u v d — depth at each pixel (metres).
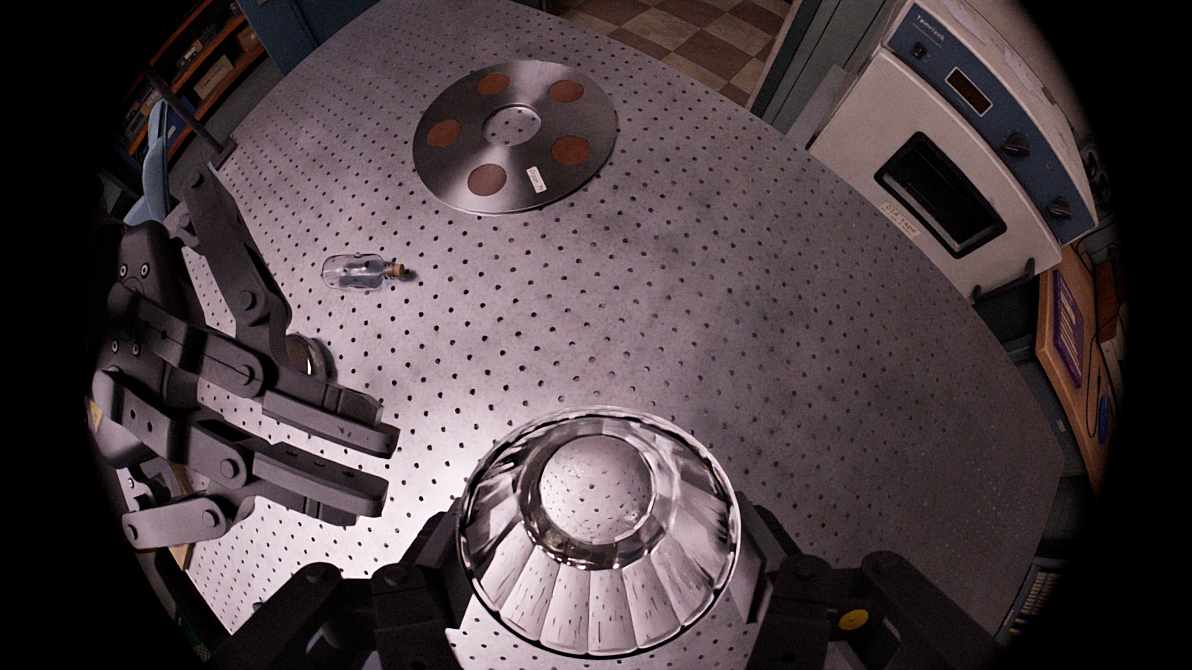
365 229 0.439
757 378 0.415
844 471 0.391
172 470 0.316
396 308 0.416
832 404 0.410
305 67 0.524
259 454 0.073
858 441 0.400
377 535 0.352
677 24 1.656
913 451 0.398
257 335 0.081
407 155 0.468
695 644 0.337
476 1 0.565
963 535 0.365
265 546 0.329
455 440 0.385
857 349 0.428
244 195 0.449
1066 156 0.264
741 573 0.085
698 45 1.615
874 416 0.408
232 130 1.441
